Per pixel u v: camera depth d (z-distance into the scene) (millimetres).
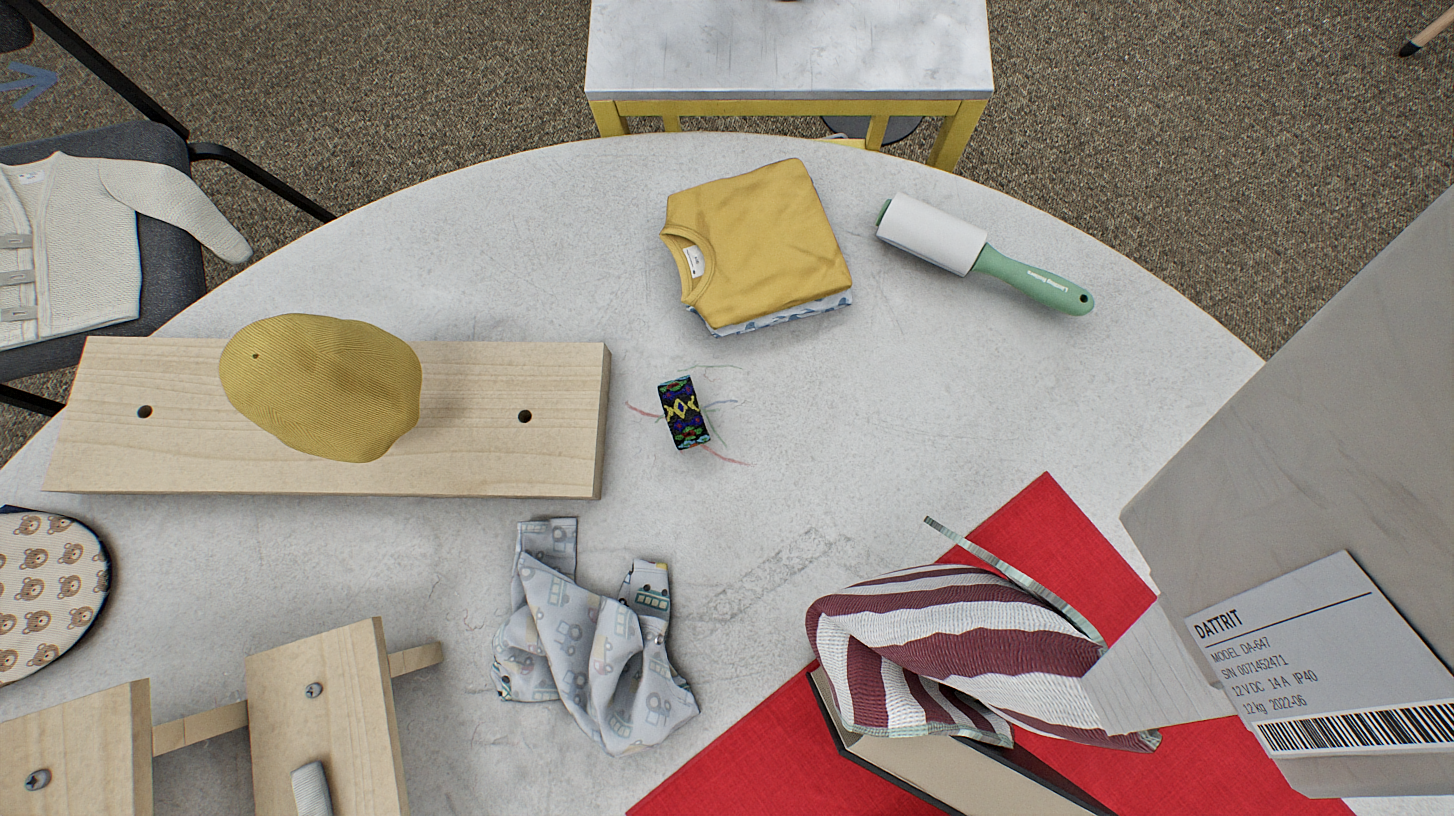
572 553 573
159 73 1588
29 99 1569
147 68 1591
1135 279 637
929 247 606
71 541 571
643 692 504
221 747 542
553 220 658
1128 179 1496
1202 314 627
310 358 420
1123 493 586
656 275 642
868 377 614
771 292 591
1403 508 67
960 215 655
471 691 550
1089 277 637
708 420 606
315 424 435
